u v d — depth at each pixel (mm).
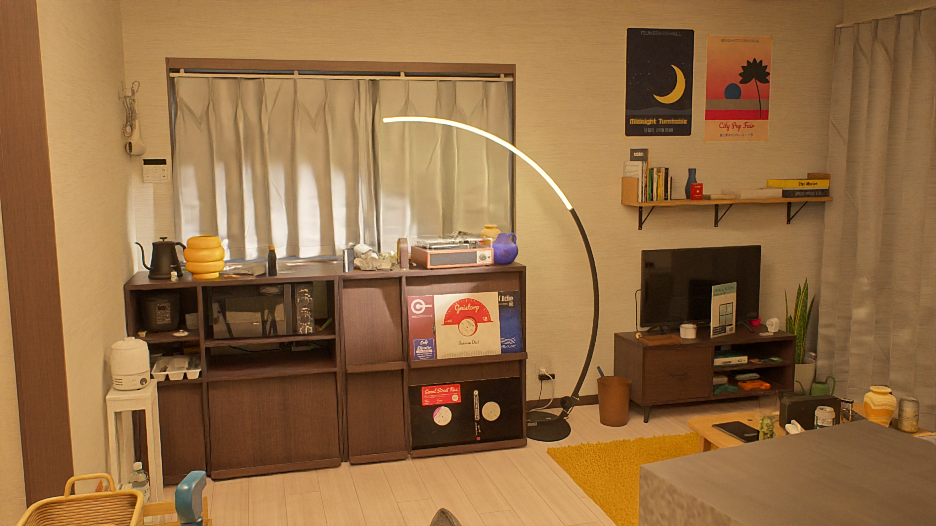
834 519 1216
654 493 1395
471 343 3866
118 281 3346
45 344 2323
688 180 4521
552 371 4533
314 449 3748
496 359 3843
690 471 1399
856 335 4482
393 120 3860
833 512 1239
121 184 3535
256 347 4101
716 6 4502
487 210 4268
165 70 3830
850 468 1407
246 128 3964
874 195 4362
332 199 4067
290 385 3735
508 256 3919
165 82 3836
